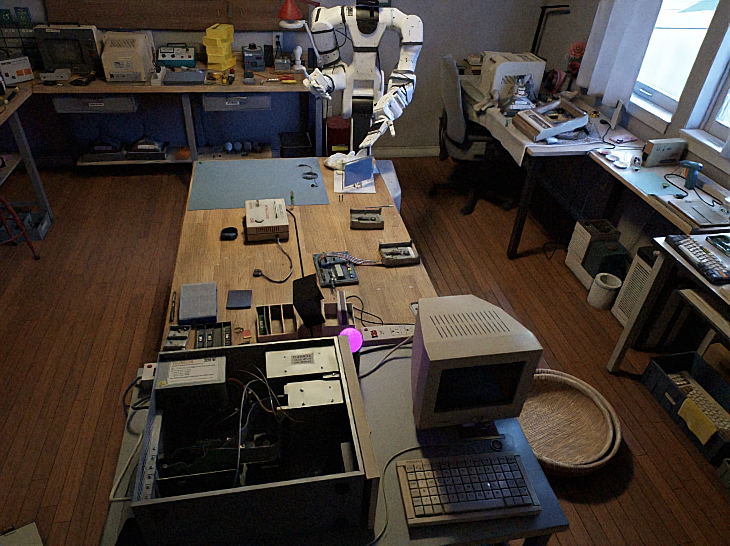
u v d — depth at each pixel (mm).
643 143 2946
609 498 1988
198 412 1148
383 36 3829
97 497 1889
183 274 1732
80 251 3098
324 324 1497
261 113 4001
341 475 930
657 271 2148
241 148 4014
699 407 2250
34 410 2177
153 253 3119
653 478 2067
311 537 1017
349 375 1120
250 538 994
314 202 2164
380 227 2020
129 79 3208
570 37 3623
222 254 1835
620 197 3226
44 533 1777
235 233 1913
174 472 1063
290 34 3706
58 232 3248
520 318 2810
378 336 1492
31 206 3479
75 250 3104
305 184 2289
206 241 1895
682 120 2709
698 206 2327
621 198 3217
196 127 3901
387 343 1499
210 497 891
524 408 2303
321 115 3498
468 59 3922
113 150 3711
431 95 4163
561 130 2863
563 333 2730
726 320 1867
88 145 3787
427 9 3774
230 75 3331
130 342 2519
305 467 1137
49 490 1901
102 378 2332
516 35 4003
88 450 2040
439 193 3926
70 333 2548
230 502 910
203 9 3492
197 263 1785
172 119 3907
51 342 2493
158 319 2659
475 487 1091
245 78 3344
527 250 3355
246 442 1160
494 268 3174
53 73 3151
